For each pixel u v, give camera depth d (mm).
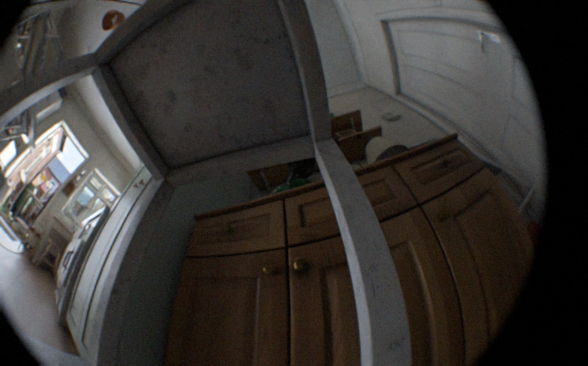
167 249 438
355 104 1503
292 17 161
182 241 509
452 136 262
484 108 252
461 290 79
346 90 1826
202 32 202
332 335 170
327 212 355
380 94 1446
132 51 205
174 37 202
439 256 153
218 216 508
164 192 372
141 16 138
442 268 135
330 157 255
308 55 200
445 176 236
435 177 253
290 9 152
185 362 185
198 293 328
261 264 331
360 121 1085
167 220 481
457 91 444
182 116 313
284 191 447
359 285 118
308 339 178
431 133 764
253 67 249
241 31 204
